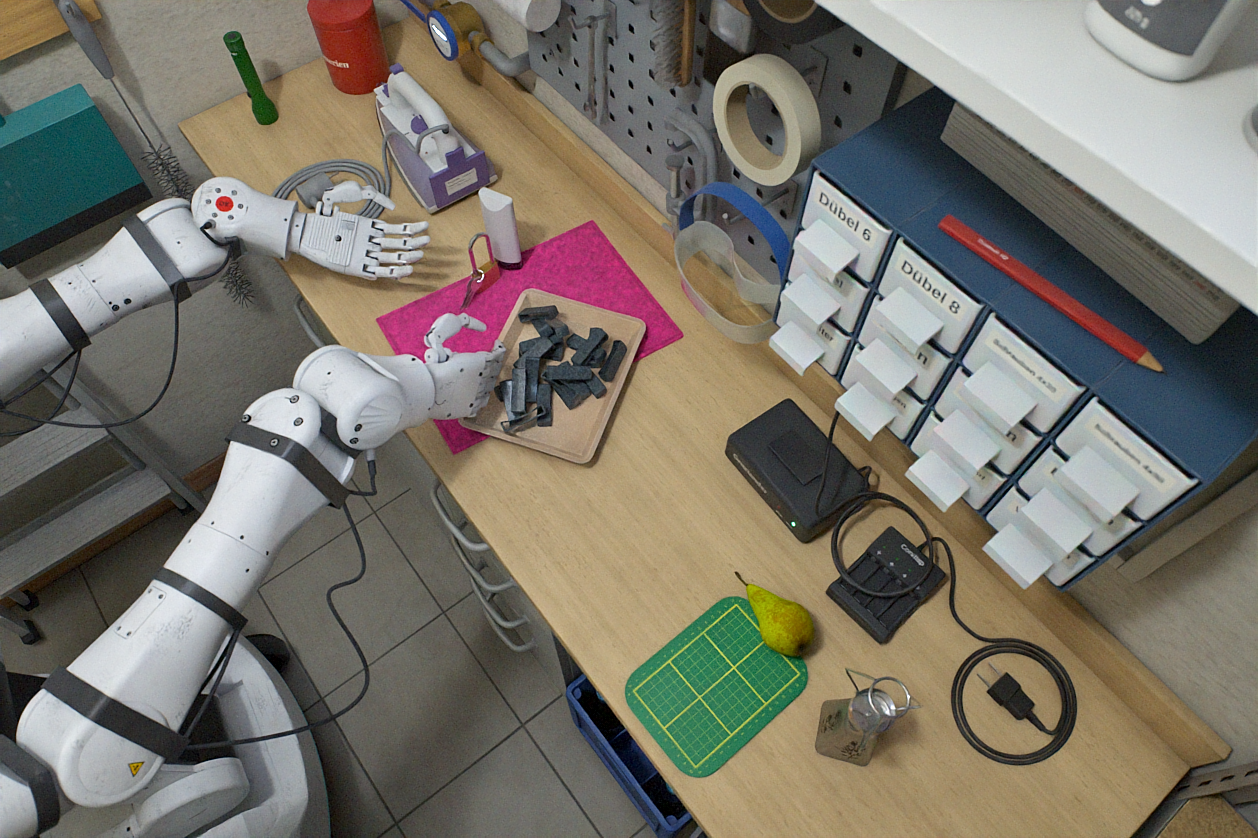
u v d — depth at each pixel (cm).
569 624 95.9
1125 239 55.7
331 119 136.7
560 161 131.8
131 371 165.7
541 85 127.1
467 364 96.0
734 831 85.4
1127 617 86.1
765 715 90.7
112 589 188.7
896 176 62.8
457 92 139.8
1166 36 35.3
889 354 68.1
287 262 121.9
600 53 105.0
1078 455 56.3
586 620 96.1
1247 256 32.0
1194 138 35.2
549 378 106.3
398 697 177.3
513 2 99.2
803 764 88.5
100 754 66.4
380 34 135.1
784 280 75.5
